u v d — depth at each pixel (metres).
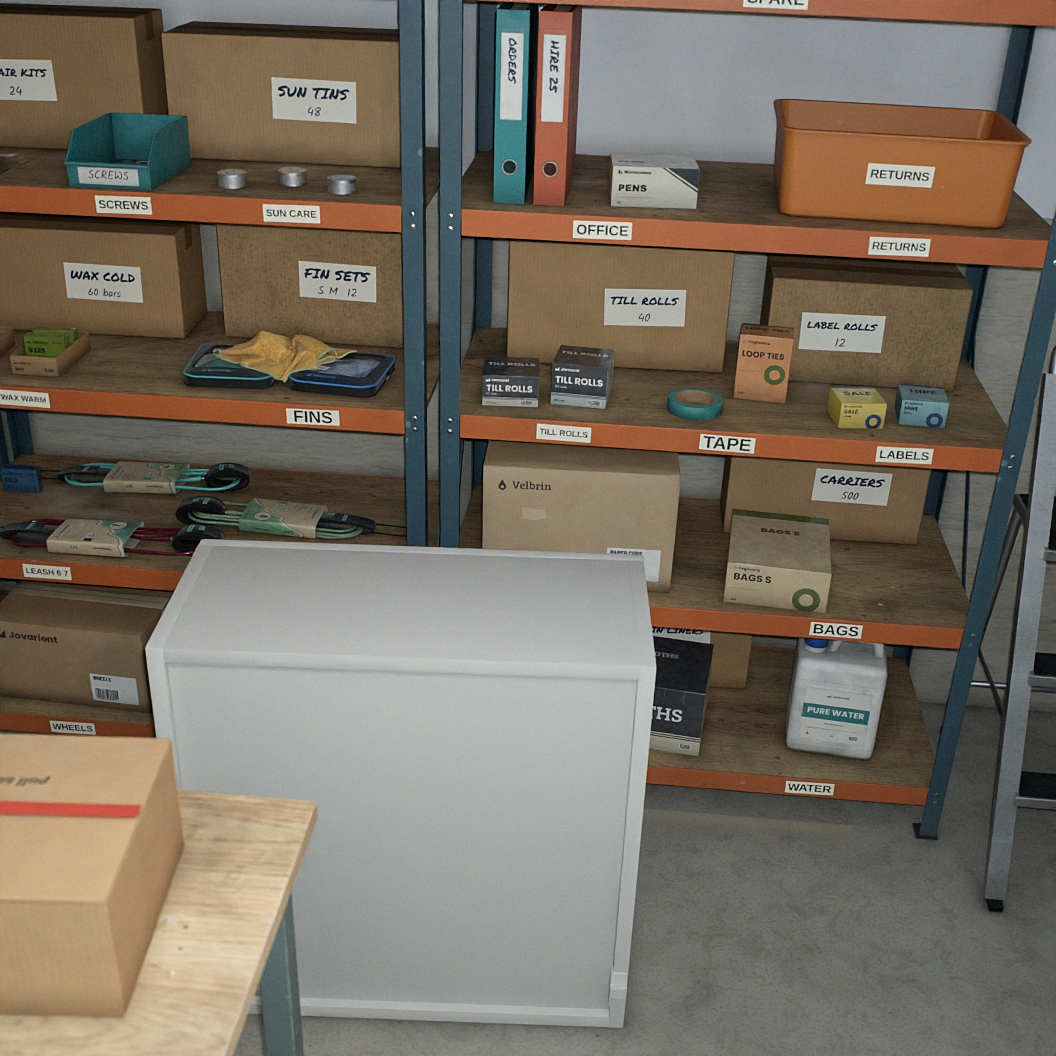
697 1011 2.322
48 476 2.985
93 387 2.466
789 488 2.775
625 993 2.229
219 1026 1.272
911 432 2.393
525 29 2.132
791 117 2.446
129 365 2.574
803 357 2.578
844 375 2.586
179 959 1.347
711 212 2.259
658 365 2.635
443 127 2.160
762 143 2.619
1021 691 2.510
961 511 2.952
